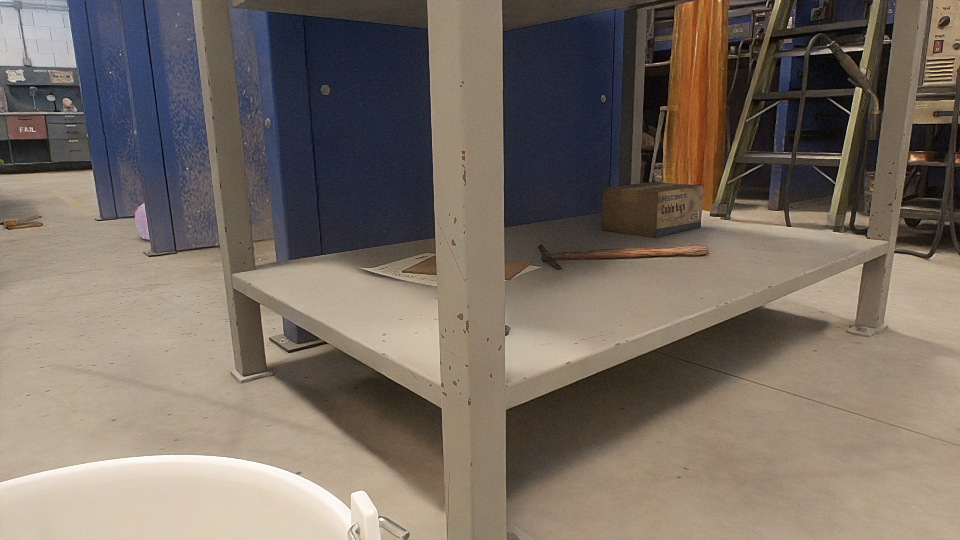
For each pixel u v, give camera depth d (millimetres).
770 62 2888
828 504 763
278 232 1332
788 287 1029
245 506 358
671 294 942
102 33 3385
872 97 2308
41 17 9095
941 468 835
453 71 519
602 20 1834
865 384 1118
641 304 891
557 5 1048
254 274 1123
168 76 2376
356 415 1034
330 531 316
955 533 699
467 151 530
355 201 1404
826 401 1053
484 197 552
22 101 9114
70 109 9107
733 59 3674
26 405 1083
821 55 3447
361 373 1215
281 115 1247
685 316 831
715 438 936
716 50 4493
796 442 918
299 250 1326
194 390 1143
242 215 1125
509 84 1641
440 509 772
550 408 1049
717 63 3899
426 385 646
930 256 2115
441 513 764
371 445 934
